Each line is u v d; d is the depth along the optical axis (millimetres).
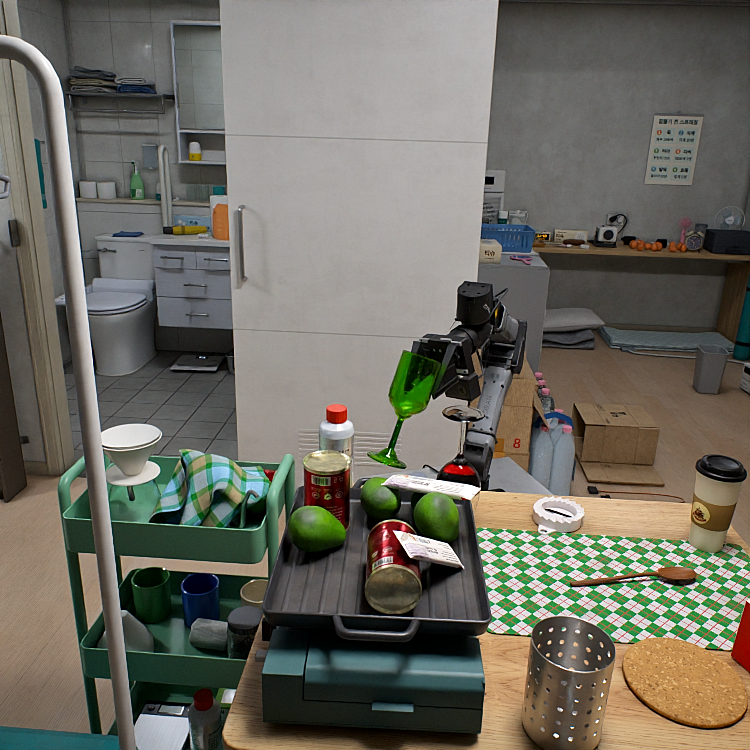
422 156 2401
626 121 4981
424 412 2713
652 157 5042
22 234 2642
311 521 982
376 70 2322
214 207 3966
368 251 2523
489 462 1546
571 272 5361
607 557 1243
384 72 2322
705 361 4114
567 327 4997
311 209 2488
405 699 843
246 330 2656
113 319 3973
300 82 2352
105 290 4309
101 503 983
